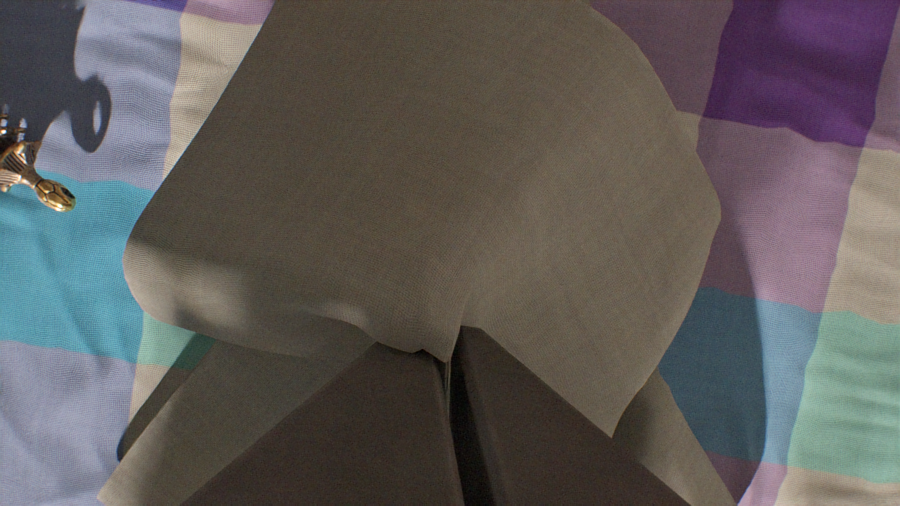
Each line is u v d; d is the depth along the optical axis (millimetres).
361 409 79
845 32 155
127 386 156
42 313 153
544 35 126
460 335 105
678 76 155
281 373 144
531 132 114
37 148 145
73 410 156
